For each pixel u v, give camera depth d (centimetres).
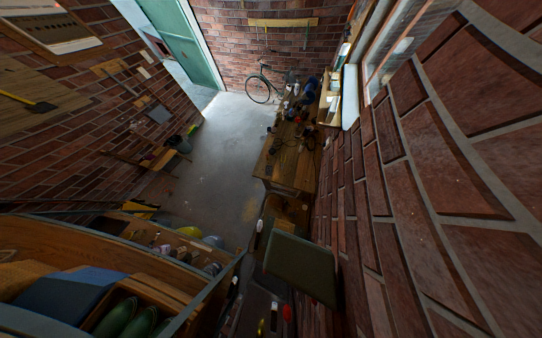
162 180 207.7
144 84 171.3
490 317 18.9
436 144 25.3
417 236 24.9
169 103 207.0
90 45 135.6
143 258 73.2
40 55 123.1
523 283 17.0
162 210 176.1
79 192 152.9
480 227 19.5
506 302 17.7
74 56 133.4
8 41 116.5
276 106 290.4
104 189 167.6
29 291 64.7
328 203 68.9
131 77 165.1
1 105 116.5
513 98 20.2
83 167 150.3
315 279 42.9
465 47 27.2
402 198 28.5
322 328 53.5
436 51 32.7
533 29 22.0
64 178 143.3
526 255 17.0
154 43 419.6
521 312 17.1
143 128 183.6
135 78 167.6
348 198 49.6
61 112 132.3
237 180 198.0
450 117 25.4
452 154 22.9
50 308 61.2
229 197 184.6
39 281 65.9
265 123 262.8
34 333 39.9
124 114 164.9
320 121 77.4
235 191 188.8
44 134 130.2
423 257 23.8
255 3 186.9
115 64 151.9
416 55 37.7
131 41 162.0
